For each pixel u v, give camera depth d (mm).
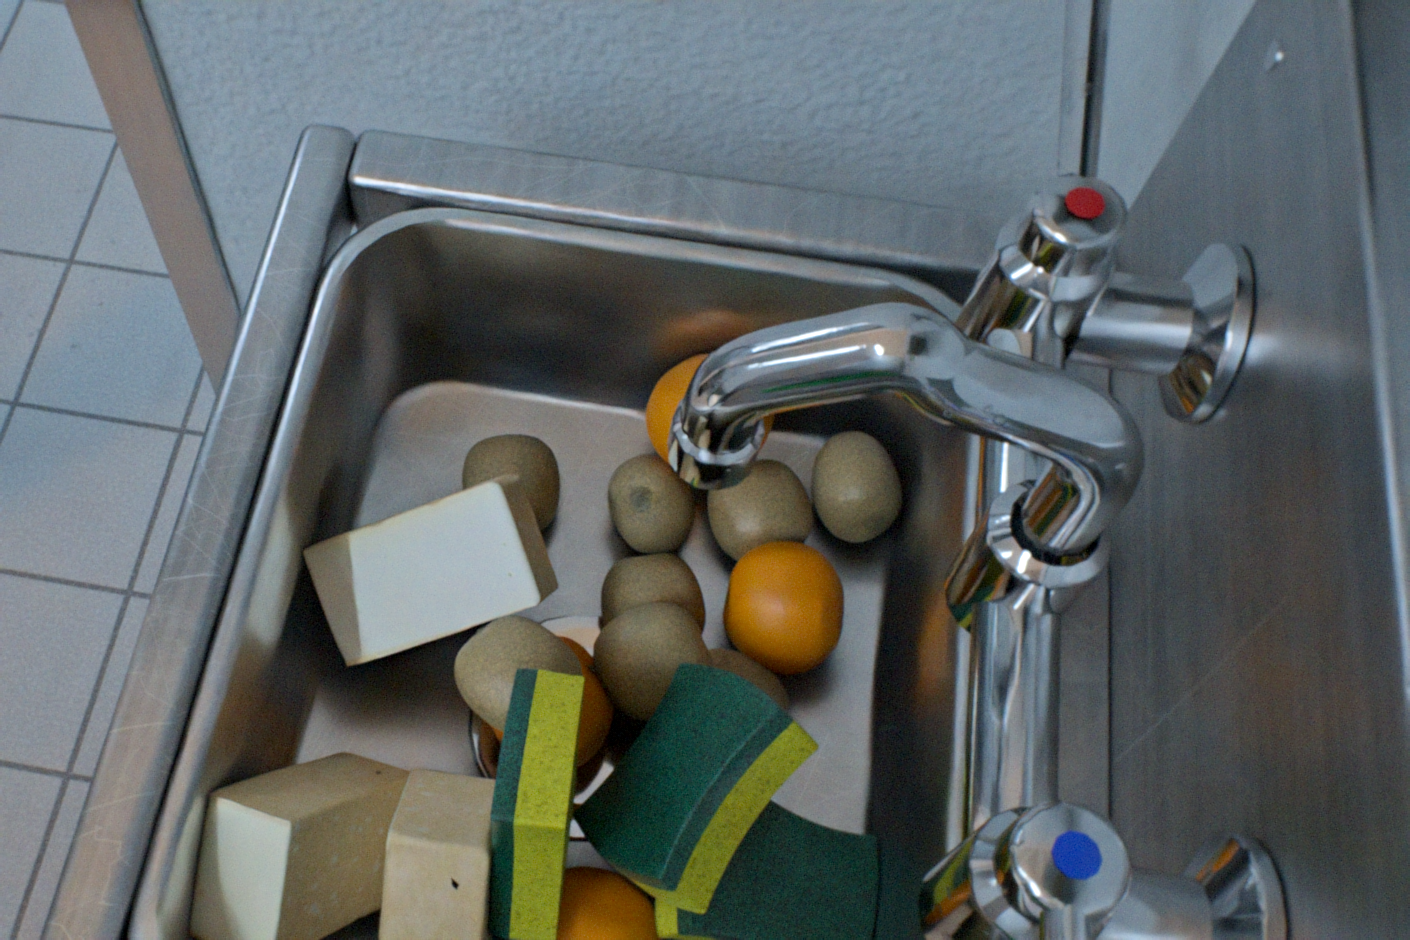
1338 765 344
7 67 1807
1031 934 353
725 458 381
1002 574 404
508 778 499
